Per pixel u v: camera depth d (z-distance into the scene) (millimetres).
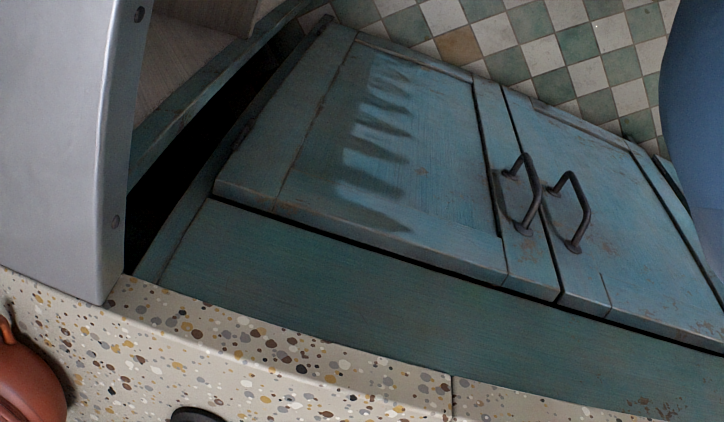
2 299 249
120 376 285
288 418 304
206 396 293
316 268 416
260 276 384
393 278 445
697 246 740
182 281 347
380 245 463
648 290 569
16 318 259
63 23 164
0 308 254
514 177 644
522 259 512
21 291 245
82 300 252
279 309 368
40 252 229
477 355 413
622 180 834
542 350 448
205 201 421
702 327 556
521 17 983
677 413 450
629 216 728
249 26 547
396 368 317
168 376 283
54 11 160
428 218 502
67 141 194
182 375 282
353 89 686
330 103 627
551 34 1003
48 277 239
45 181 205
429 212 523
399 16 979
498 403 326
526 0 962
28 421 248
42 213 215
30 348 274
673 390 475
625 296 538
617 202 749
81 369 284
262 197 432
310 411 299
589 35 1002
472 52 1025
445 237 489
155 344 267
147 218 1085
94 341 268
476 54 1028
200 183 435
